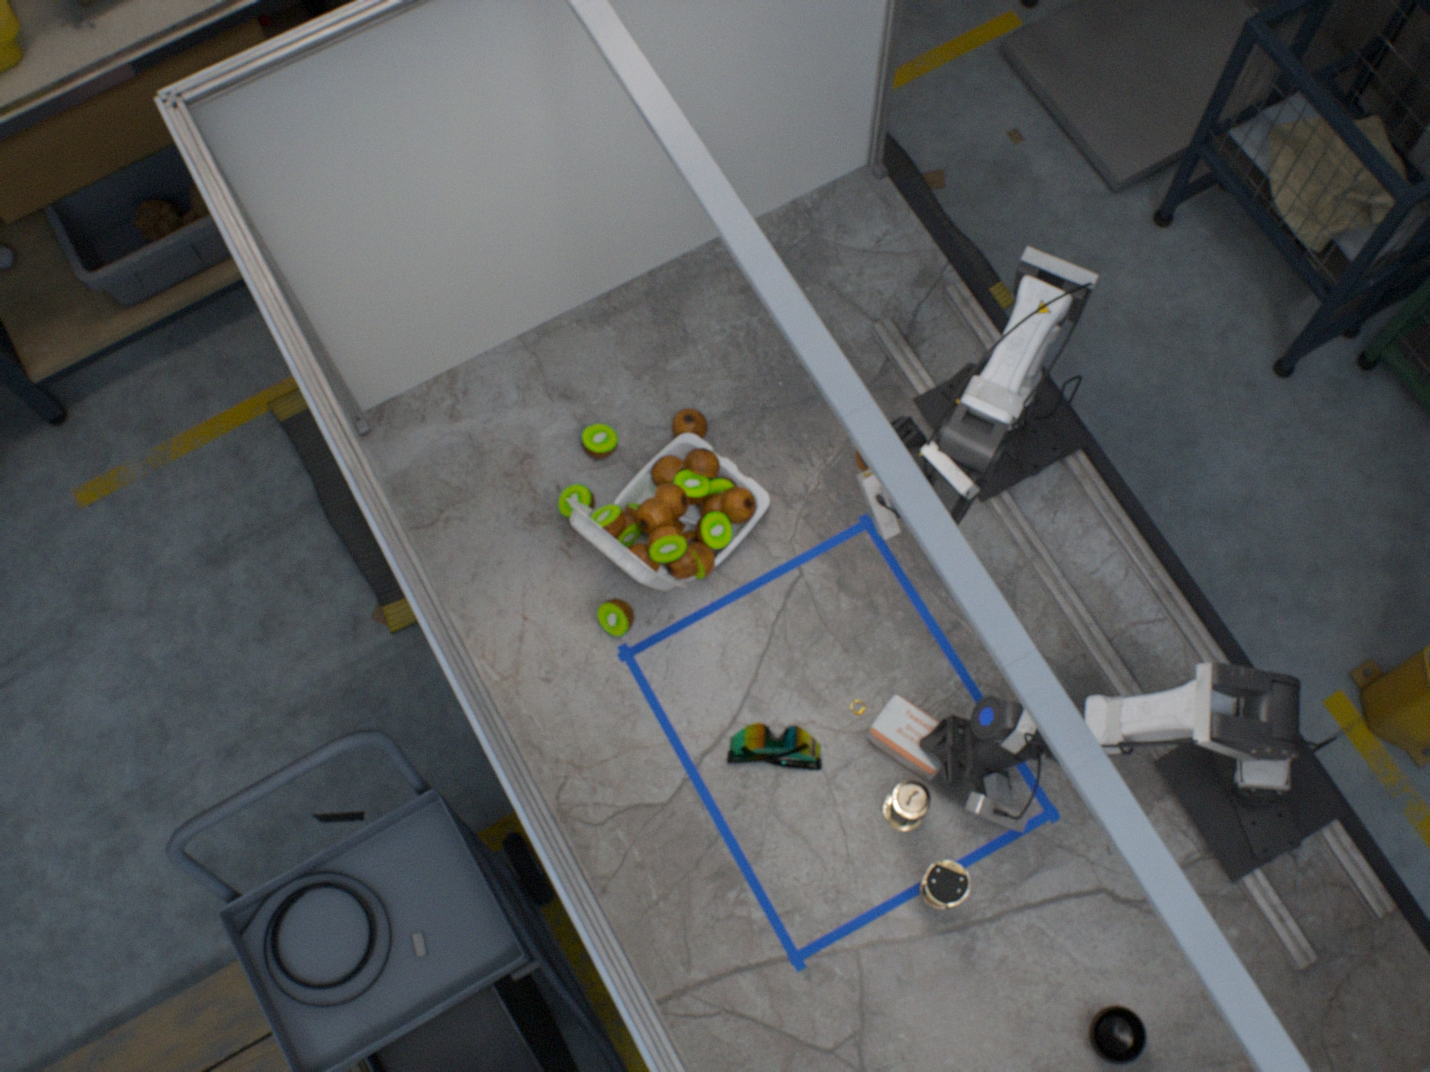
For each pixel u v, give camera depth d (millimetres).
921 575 2188
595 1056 2674
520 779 1288
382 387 2266
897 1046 1962
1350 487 3019
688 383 2303
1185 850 2041
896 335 2290
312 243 1881
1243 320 3155
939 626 2160
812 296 2351
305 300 1976
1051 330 1832
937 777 2085
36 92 2334
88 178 2781
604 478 2252
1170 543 2986
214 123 1614
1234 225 3236
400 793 2847
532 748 2112
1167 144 3227
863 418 1376
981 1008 1976
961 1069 1950
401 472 2262
